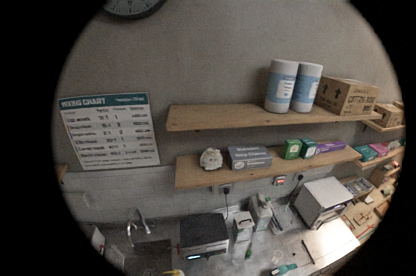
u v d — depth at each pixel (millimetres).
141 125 704
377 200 1442
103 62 549
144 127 712
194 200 1051
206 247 820
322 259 887
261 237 1038
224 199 1126
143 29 536
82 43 489
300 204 1191
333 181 1181
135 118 681
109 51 538
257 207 1023
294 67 592
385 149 1196
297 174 1119
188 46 608
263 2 589
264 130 916
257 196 1096
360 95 700
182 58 625
